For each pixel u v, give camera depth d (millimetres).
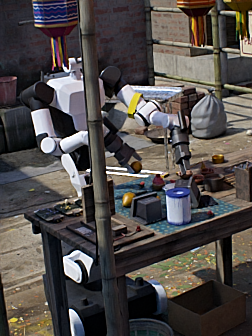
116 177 6432
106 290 2681
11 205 5913
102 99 3646
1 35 7777
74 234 3074
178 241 3048
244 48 7377
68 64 3268
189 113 7611
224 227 3187
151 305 3881
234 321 3781
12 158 7250
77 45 8342
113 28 8573
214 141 7326
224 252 4047
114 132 3399
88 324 3672
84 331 3680
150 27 8698
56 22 3140
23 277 4577
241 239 4904
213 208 3248
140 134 7793
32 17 7942
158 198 3276
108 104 8749
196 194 3289
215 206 3270
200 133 7396
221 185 3460
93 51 2426
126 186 3634
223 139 7374
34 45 8029
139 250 2923
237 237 4943
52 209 3325
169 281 4379
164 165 6669
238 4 3751
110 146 3406
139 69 8905
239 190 3327
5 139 7459
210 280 3979
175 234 3016
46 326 3945
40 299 4267
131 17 8682
